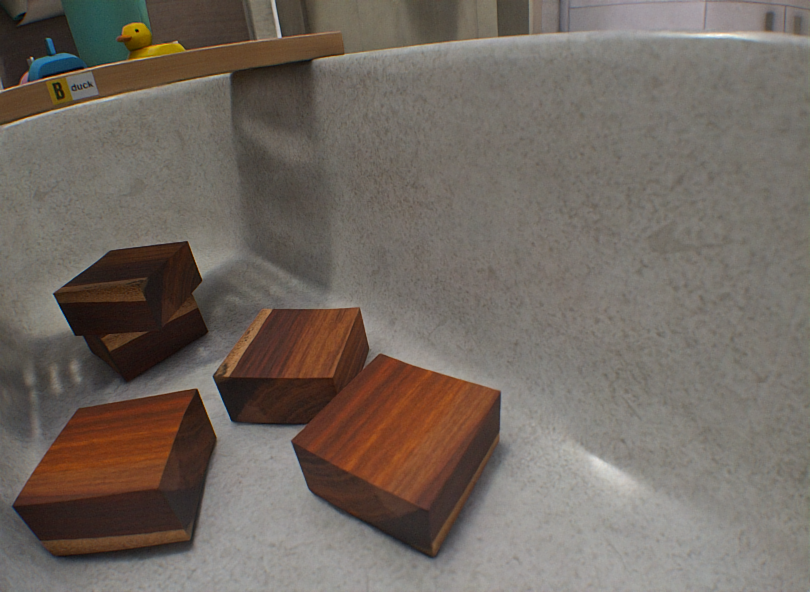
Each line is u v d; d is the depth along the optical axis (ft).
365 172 2.010
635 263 1.227
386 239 2.071
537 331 1.585
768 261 0.955
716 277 1.066
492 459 1.525
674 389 1.252
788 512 1.041
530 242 1.476
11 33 2.487
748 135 0.898
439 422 1.368
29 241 2.768
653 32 0.978
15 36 2.516
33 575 1.091
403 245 1.991
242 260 3.253
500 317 1.698
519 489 1.410
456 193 1.644
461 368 1.903
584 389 1.507
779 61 0.794
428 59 1.506
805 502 1.003
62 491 1.196
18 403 1.892
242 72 2.520
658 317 1.225
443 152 1.616
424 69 1.534
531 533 1.275
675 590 1.059
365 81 1.781
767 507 1.091
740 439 1.130
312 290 2.704
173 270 2.170
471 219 1.636
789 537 1.036
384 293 2.236
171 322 2.251
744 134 0.904
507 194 1.475
